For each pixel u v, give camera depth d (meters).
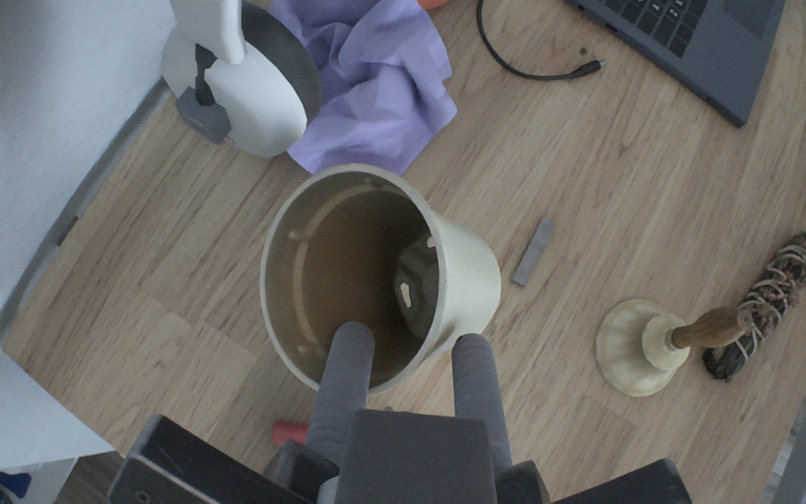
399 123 0.484
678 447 0.482
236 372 0.459
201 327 0.464
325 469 0.165
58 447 0.710
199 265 0.475
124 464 0.123
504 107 0.539
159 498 0.126
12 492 0.948
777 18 0.599
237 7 0.187
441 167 0.518
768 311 0.482
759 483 0.481
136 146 0.492
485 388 0.214
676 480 0.131
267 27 0.224
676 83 0.570
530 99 0.544
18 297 0.468
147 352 0.454
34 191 0.421
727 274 0.526
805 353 0.518
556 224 0.517
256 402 0.455
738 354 0.476
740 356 0.475
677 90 0.568
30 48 0.329
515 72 0.544
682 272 0.521
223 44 0.202
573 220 0.520
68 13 0.346
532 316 0.496
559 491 0.464
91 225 0.472
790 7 0.630
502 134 0.532
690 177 0.546
